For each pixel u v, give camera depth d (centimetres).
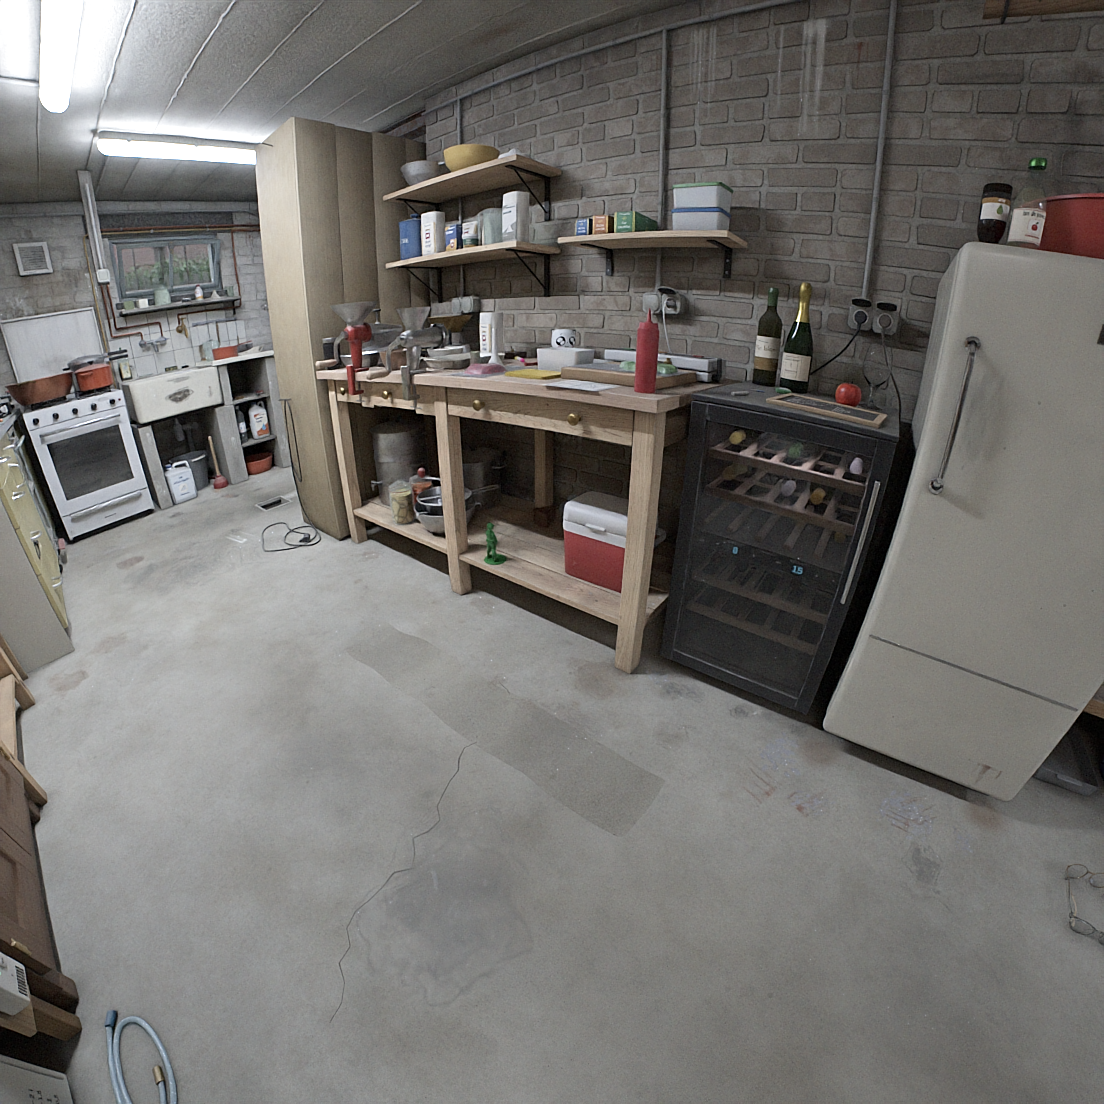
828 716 114.8
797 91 100.9
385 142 170.9
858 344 125.2
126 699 127.8
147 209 237.0
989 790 90.6
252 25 100.8
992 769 88.9
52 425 203.7
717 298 146.0
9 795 73.3
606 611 149.5
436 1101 53.8
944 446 76.5
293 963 71.0
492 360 164.9
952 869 83.5
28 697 117.4
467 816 105.4
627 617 142.3
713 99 114.8
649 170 137.8
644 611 143.6
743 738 125.9
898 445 129.4
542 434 202.1
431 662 154.5
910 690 97.5
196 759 111.6
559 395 121.7
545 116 148.1
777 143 111.7
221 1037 57.1
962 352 68.1
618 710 137.0
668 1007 67.7
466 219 190.3
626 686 145.9
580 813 106.8
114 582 193.6
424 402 161.8
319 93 152.9
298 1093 52.0
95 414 222.2
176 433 291.1
